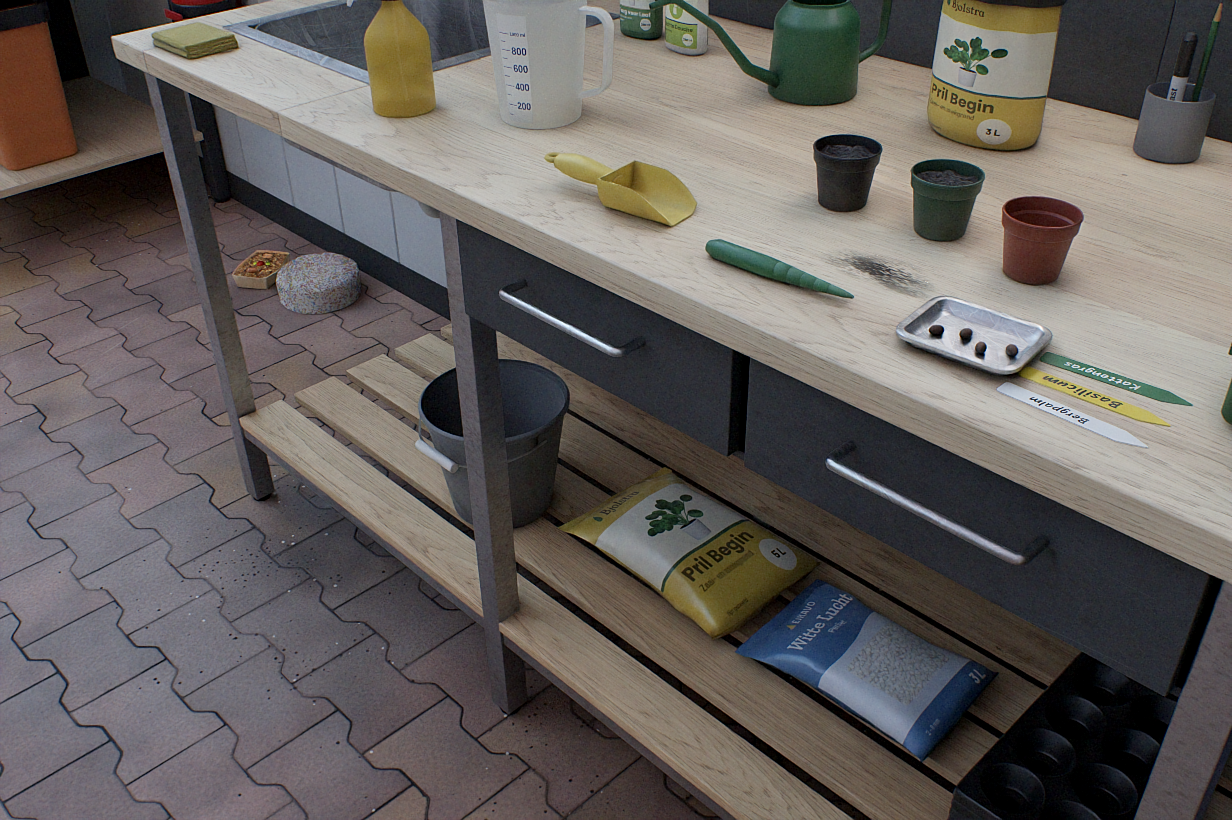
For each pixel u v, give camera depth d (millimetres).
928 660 1522
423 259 2819
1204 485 799
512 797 1673
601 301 1172
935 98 1342
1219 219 1154
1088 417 869
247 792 1688
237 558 2120
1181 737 881
